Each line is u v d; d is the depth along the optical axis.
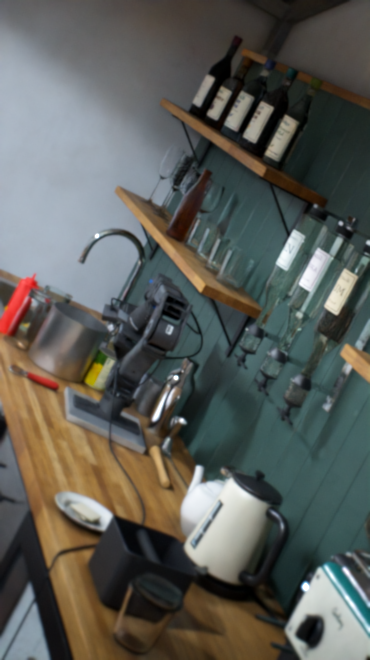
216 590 2.447
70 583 2.163
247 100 3.664
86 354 3.329
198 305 3.655
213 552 2.458
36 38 4.122
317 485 2.650
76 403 3.076
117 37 4.210
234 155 3.345
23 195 4.242
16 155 4.198
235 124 3.670
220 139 3.495
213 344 3.440
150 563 2.148
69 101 4.213
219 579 2.456
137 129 4.313
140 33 4.230
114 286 4.441
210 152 4.129
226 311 3.459
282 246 3.318
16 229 4.265
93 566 2.229
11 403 2.918
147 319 3.211
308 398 2.844
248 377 3.161
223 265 3.618
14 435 2.789
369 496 2.462
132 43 4.230
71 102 4.216
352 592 1.612
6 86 4.131
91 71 4.212
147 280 4.135
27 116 4.177
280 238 3.351
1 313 3.616
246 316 3.307
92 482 2.692
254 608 2.493
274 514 2.452
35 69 4.147
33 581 2.315
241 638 2.320
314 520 2.601
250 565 2.484
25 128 4.185
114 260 4.416
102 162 4.300
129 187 4.360
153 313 2.960
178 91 4.329
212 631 2.282
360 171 3.104
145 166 4.360
